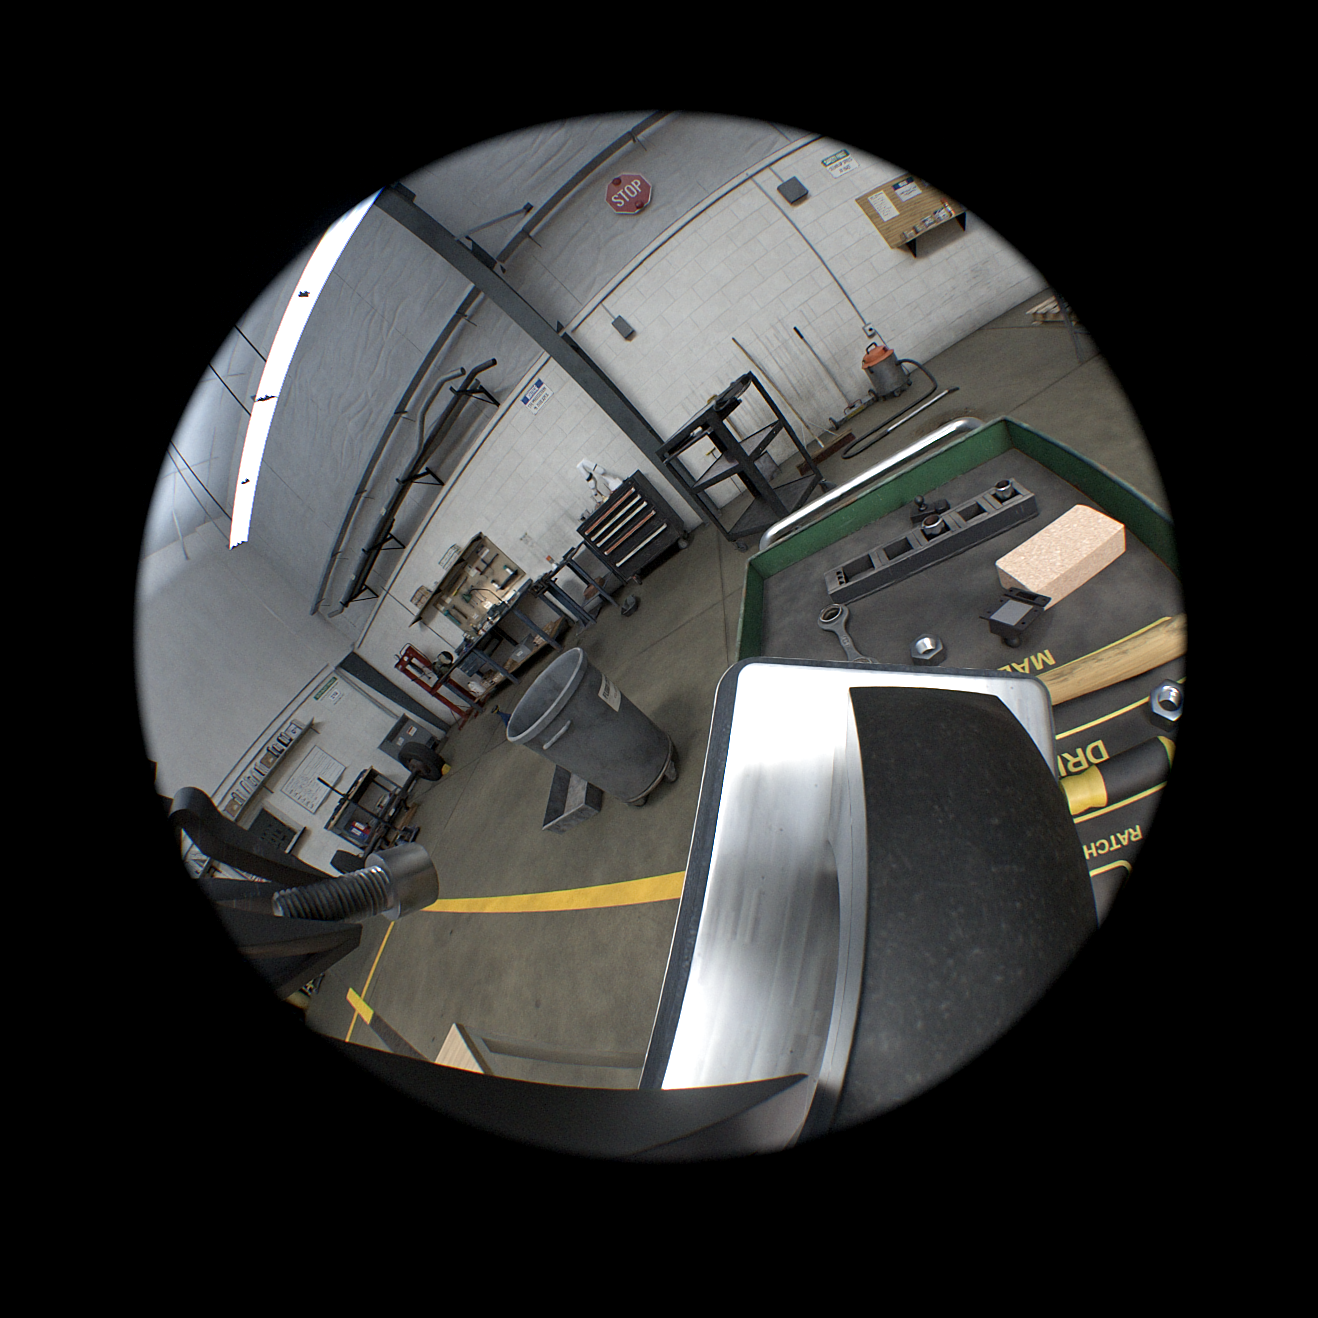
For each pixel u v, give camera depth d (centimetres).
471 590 505.6
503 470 425.9
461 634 595.7
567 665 176.9
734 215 246.7
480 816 305.5
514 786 298.1
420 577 534.4
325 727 557.2
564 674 179.6
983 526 34.6
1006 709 6.1
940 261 234.1
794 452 381.1
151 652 328.7
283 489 469.8
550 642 489.0
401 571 531.2
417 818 459.5
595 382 324.3
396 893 11.6
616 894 144.7
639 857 151.9
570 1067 92.4
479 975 157.6
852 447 286.1
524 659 522.4
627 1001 103.8
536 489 437.5
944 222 205.6
